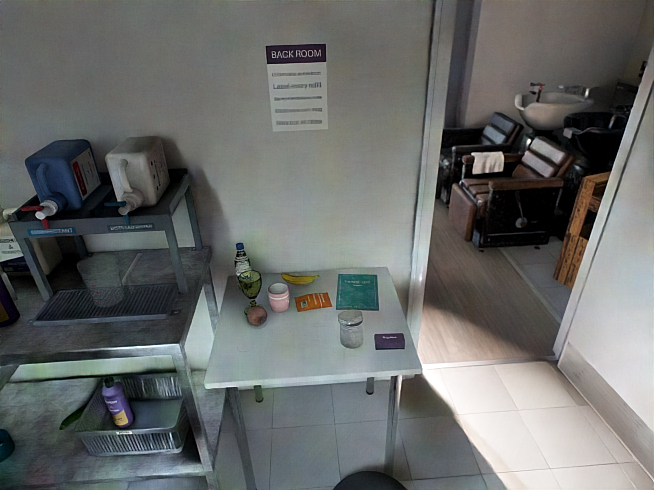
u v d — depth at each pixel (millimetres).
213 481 1734
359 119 1617
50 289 1514
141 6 1386
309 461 1928
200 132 1602
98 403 1860
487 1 4814
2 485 1663
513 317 2737
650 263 1711
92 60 1456
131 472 1695
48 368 2138
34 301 1520
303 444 2002
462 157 3787
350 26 1456
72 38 1419
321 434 2045
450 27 1467
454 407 2158
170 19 1410
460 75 5308
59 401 2006
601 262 1967
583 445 1961
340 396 2236
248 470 1711
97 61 1458
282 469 1899
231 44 1459
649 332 1748
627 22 5022
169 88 1517
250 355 1484
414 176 1748
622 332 1887
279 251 1885
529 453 1934
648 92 1685
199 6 1397
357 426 2078
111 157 1355
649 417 1790
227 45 1460
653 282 1706
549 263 3262
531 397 2198
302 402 2209
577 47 5125
